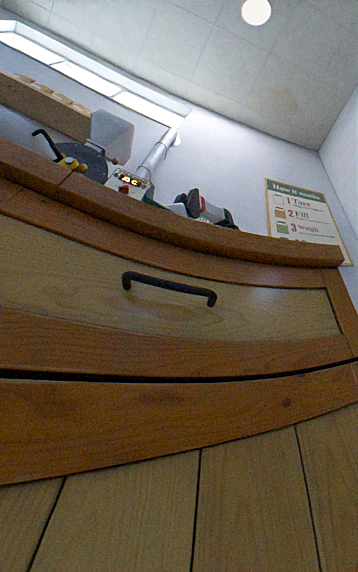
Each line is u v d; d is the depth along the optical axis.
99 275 0.124
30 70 0.614
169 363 0.101
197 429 0.065
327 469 0.070
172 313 0.151
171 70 1.677
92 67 1.211
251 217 1.147
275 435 0.086
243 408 0.097
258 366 0.148
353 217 1.632
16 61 0.554
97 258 0.136
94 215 0.171
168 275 0.190
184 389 0.088
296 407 0.118
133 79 1.467
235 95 2.016
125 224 0.195
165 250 0.215
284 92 2.201
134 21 1.365
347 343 0.230
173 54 1.638
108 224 0.177
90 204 0.165
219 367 0.125
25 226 0.091
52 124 0.561
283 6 1.894
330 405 0.132
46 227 0.108
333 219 1.557
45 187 0.128
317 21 2.067
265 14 1.856
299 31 2.039
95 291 0.108
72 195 0.150
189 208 0.551
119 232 0.182
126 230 0.192
